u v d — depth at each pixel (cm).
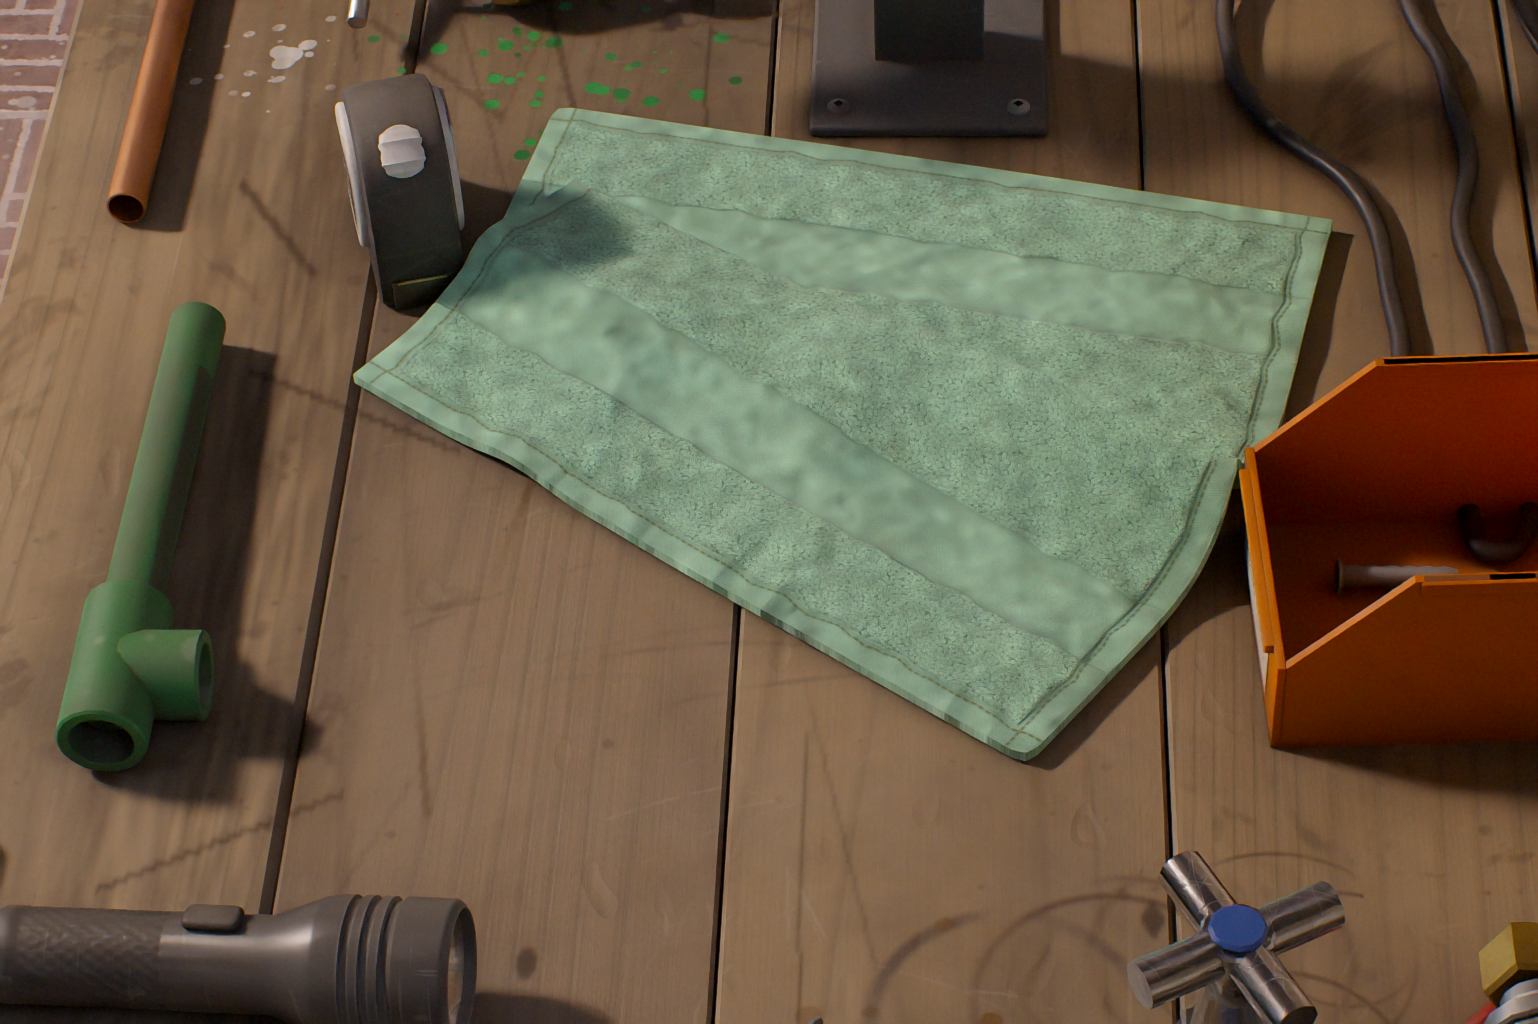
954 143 143.5
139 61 148.7
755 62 147.4
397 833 120.5
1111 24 148.3
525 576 128.3
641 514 129.4
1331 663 119.0
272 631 126.9
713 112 145.3
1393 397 124.3
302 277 139.4
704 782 121.6
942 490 129.4
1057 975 115.7
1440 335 135.2
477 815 121.0
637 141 143.4
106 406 134.9
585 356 134.1
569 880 119.0
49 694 125.2
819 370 132.2
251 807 121.5
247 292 138.9
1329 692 120.0
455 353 135.4
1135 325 135.3
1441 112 143.9
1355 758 121.4
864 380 131.6
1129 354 134.2
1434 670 119.3
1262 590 121.6
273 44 149.1
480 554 129.1
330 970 111.7
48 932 114.0
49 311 138.5
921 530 128.4
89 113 146.5
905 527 128.6
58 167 144.3
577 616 126.9
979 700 123.0
